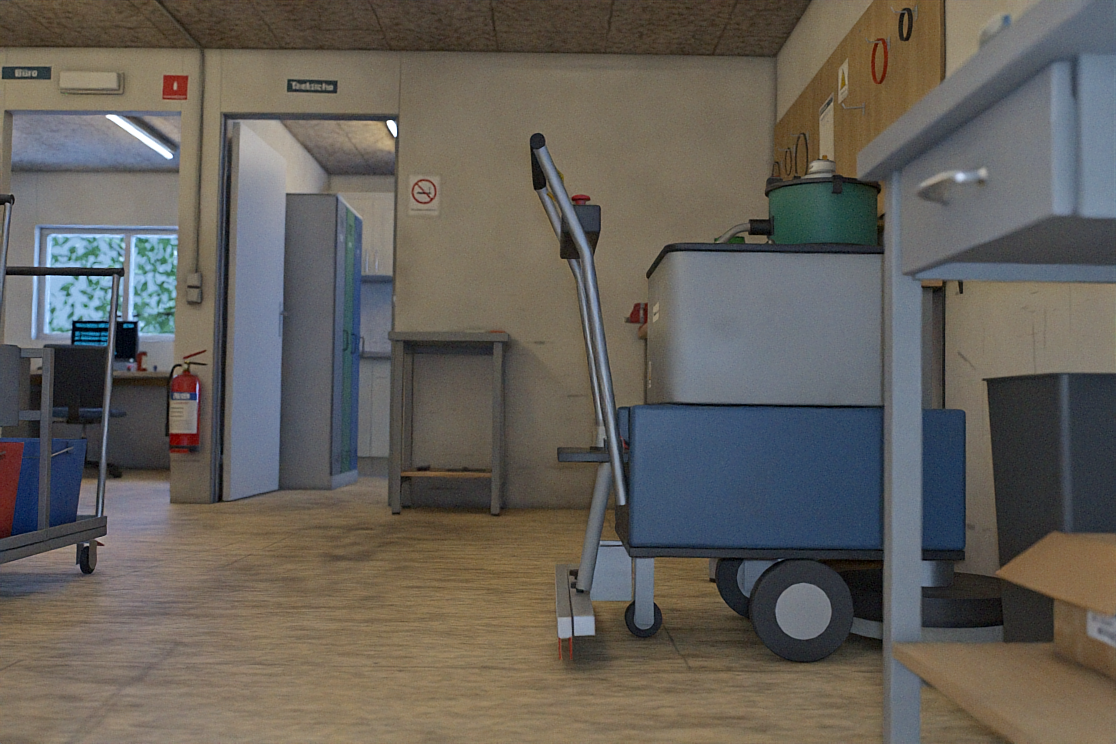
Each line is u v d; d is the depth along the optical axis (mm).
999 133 1127
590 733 1644
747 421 2149
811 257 2168
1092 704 1141
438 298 5604
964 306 3031
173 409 5412
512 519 4977
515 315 5603
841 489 2145
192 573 3186
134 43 5580
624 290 5612
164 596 2786
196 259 5585
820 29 4722
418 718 1712
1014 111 1090
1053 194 1003
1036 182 1039
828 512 2143
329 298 6683
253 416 6056
